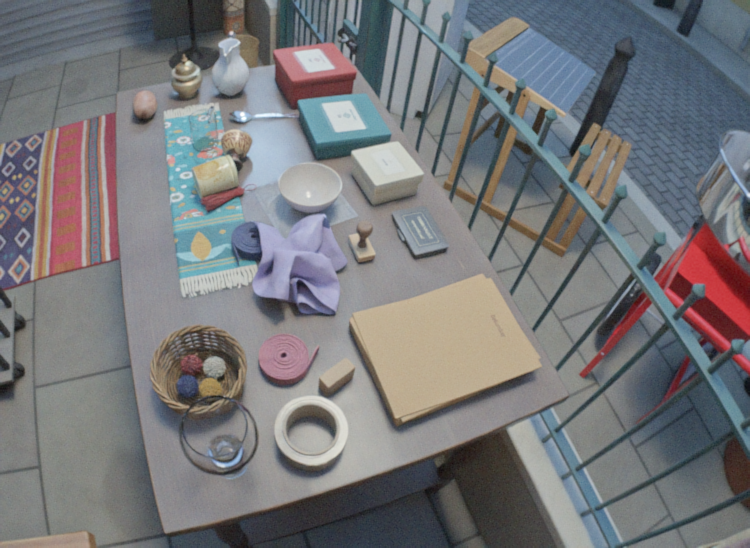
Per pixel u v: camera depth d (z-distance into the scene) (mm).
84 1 2757
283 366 791
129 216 983
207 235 970
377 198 1060
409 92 1371
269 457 715
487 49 1858
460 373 801
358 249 966
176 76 1207
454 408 799
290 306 891
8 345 1424
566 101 1806
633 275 739
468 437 768
